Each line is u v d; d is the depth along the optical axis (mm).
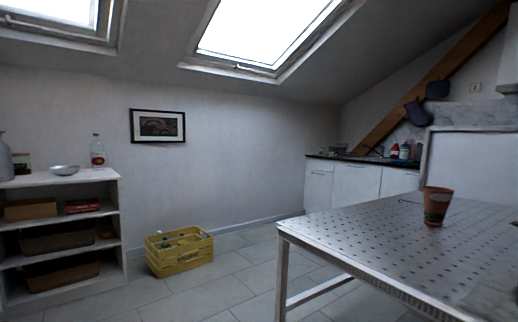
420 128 2535
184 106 2070
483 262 796
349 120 3174
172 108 2016
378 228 1071
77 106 1659
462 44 2149
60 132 1629
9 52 1377
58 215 1433
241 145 2453
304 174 3046
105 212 1503
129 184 1918
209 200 2341
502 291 624
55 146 1625
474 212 1331
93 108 1712
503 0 1933
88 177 1424
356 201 2502
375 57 2322
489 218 1236
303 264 1931
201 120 2174
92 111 1711
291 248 2197
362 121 3037
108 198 1813
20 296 1369
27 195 1574
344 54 2156
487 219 1220
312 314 1395
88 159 1740
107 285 1564
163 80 1907
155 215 2070
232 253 2083
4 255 1364
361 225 1102
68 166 1526
